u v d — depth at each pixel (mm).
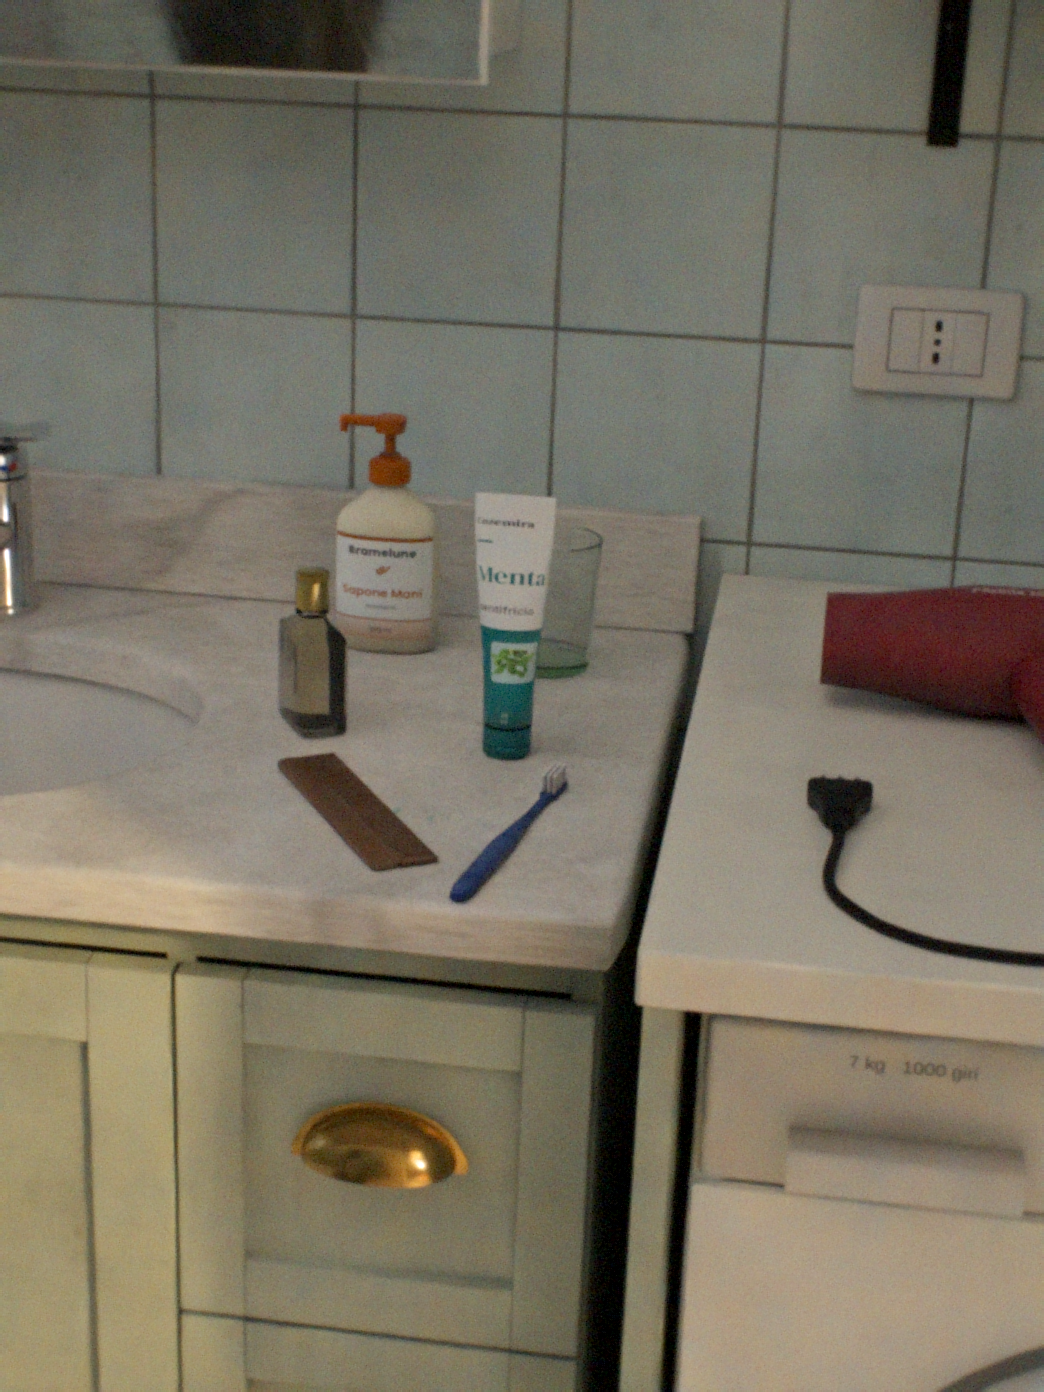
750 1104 1132
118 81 1597
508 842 1241
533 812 1292
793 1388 1189
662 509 1640
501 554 1353
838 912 1079
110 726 1598
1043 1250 1139
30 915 1213
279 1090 1259
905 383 1574
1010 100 1509
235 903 1190
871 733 1325
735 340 1593
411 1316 1286
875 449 1602
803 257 1565
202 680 1511
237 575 1685
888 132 1530
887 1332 1169
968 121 1518
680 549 1626
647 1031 1083
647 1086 1092
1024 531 1605
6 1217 1316
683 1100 1223
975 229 1541
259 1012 1235
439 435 1647
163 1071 1257
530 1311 1272
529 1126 1233
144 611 1653
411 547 1549
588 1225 1271
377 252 1609
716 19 1521
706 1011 1036
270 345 1644
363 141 1584
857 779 1223
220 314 1642
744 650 1470
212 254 1628
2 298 1664
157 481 1671
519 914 1171
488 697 1375
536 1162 1240
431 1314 1284
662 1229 1118
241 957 1248
